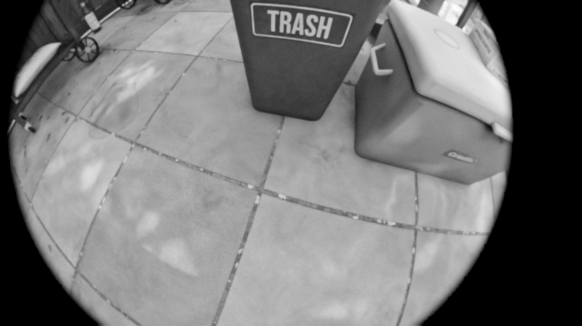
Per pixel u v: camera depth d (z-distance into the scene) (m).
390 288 0.365
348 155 0.603
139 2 1.657
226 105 0.740
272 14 0.343
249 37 0.411
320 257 0.442
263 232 0.489
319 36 0.361
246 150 0.630
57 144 0.672
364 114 0.574
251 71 0.519
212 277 0.423
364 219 0.491
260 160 0.608
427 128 0.350
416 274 0.370
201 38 1.037
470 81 0.228
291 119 0.691
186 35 1.074
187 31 1.104
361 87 0.664
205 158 0.619
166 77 0.859
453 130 0.315
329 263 0.431
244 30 0.397
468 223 0.411
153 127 0.698
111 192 0.553
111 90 0.844
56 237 0.432
